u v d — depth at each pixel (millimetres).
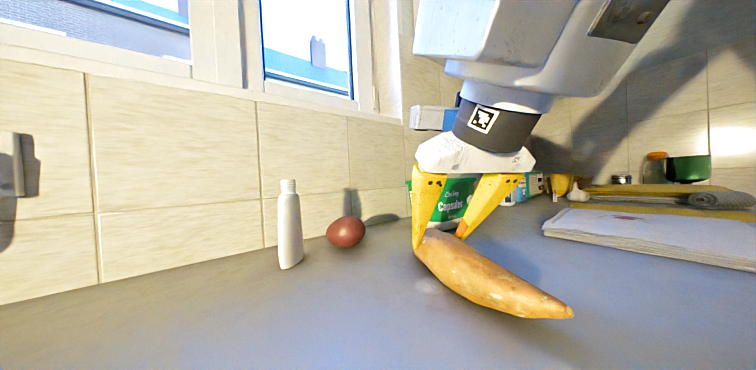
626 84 913
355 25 620
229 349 141
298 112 407
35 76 231
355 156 486
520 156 154
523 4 68
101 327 171
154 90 287
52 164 237
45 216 234
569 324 148
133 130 275
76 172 247
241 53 441
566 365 117
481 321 156
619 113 934
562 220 367
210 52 410
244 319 172
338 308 181
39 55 235
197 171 313
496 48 75
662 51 829
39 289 230
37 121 231
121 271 266
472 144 139
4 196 214
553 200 723
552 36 76
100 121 258
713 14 733
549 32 75
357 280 229
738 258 209
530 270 232
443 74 706
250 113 357
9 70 222
